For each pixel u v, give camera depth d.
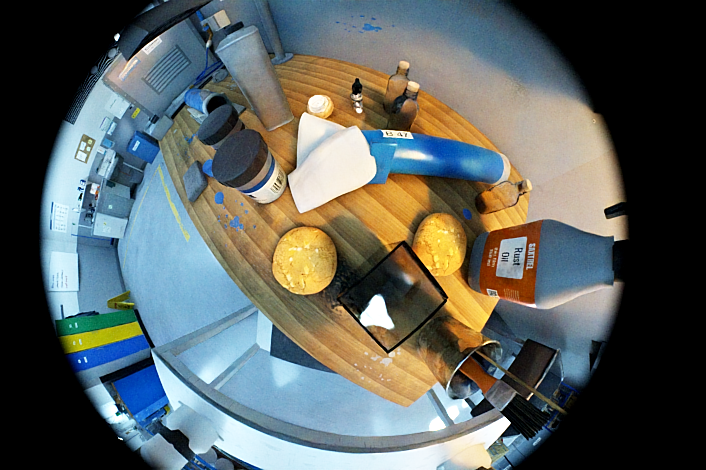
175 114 0.321
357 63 0.258
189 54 0.239
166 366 0.174
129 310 1.069
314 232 0.192
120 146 0.876
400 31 0.126
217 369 1.042
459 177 0.176
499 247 0.129
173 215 1.324
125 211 1.391
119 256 1.511
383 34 0.149
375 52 0.204
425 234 0.178
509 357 0.607
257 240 0.217
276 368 1.014
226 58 0.086
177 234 1.278
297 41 0.244
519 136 0.136
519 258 0.094
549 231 0.060
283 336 0.746
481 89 0.134
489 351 0.098
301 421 0.900
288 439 0.139
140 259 1.349
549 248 0.057
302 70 0.271
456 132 0.213
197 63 0.320
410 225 0.201
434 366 0.118
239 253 0.217
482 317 0.169
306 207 0.206
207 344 1.087
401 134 0.155
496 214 0.188
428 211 0.201
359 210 0.209
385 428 0.812
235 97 0.280
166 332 1.149
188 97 0.209
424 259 0.175
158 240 1.318
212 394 0.185
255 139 0.136
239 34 0.075
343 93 0.243
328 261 0.184
